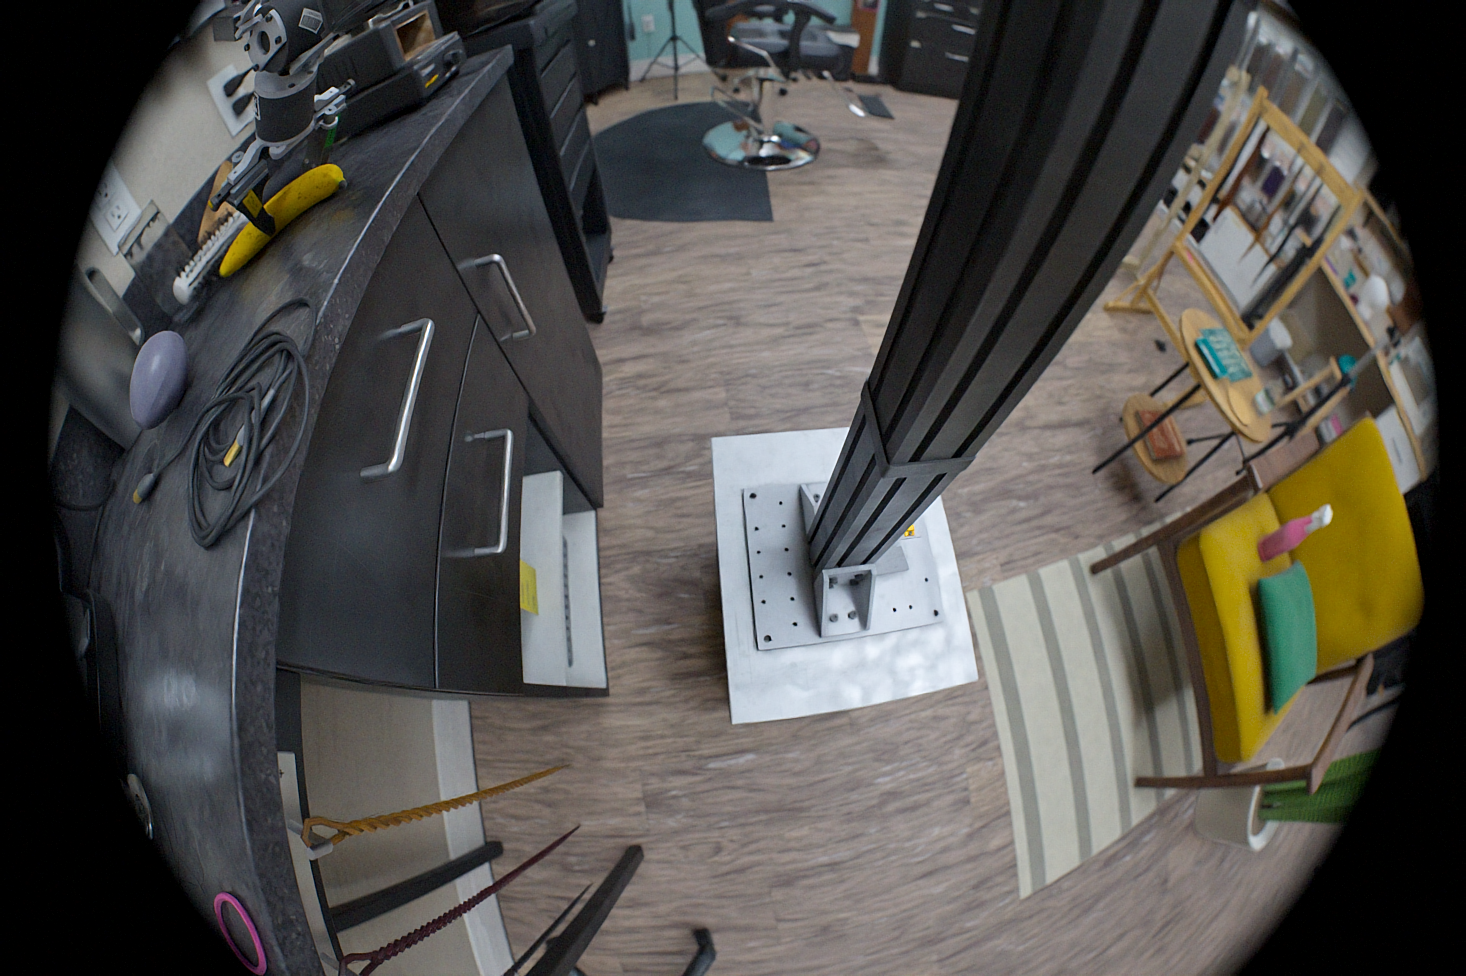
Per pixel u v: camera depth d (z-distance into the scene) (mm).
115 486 125
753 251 1515
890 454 259
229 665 96
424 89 322
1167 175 88
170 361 139
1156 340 1433
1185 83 62
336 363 218
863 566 480
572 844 737
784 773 829
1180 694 815
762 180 1729
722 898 695
